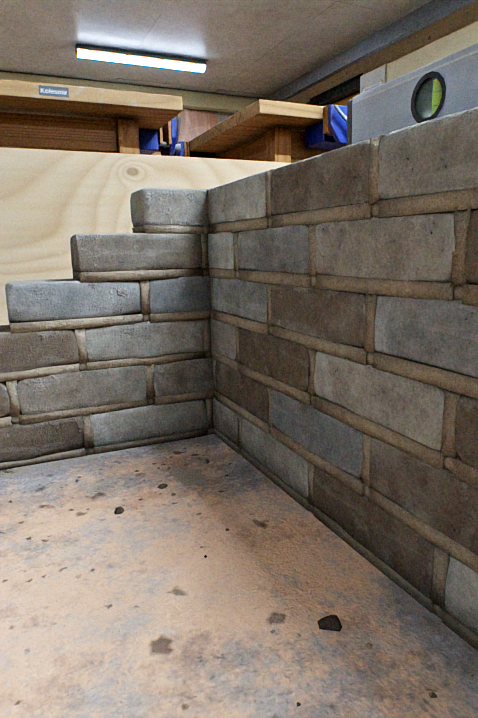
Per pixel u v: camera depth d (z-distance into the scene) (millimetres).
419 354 475
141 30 4467
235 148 2269
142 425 933
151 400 935
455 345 435
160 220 884
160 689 414
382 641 460
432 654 444
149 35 4582
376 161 506
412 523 509
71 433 883
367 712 389
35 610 509
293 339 686
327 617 484
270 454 782
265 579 552
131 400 917
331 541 622
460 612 458
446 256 436
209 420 988
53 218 1324
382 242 506
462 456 440
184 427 967
